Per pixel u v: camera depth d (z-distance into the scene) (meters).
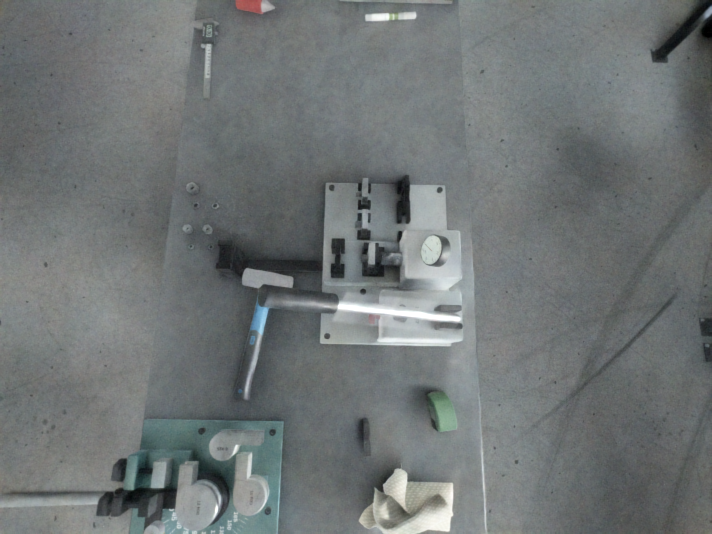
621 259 1.765
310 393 0.812
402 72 0.986
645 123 1.920
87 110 1.911
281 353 0.830
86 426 1.591
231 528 0.743
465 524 0.761
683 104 1.946
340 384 0.817
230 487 0.759
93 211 1.796
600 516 1.532
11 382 1.627
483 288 1.730
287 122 0.952
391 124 0.953
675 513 1.537
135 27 2.021
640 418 1.614
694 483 1.561
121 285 1.721
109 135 1.882
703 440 1.597
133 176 1.836
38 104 1.917
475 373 0.824
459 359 0.830
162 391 0.811
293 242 0.885
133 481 0.713
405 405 0.809
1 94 1.927
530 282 1.738
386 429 0.798
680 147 1.892
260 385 0.815
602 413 1.617
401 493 0.729
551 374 1.651
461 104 0.967
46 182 1.826
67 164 1.847
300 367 0.824
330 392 0.813
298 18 1.020
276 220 0.896
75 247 1.758
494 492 1.548
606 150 1.886
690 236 1.792
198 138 0.940
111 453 1.569
